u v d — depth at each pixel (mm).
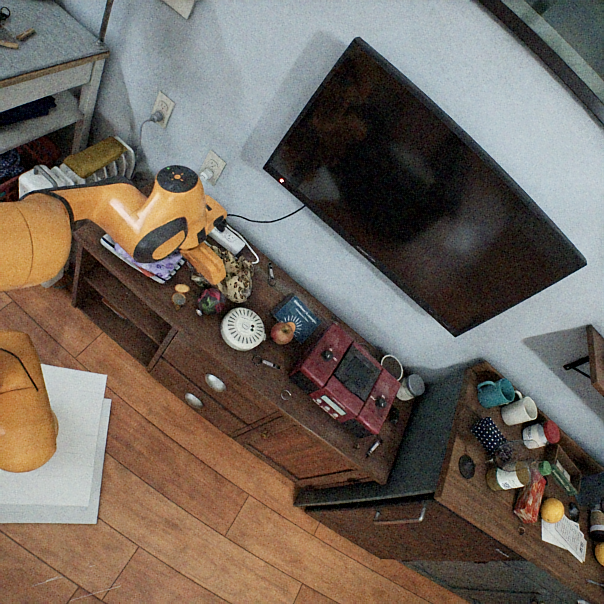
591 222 900
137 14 1041
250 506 1463
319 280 1384
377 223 1016
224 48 1012
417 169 889
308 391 1160
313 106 896
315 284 1403
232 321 1134
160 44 1075
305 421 1135
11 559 973
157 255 661
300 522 1531
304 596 1363
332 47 909
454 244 963
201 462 1459
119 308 1260
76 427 879
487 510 1013
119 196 640
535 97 798
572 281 1010
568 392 1235
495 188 841
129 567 1126
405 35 830
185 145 1267
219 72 1062
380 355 1436
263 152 1166
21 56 908
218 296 1105
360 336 1431
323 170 987
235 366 1108
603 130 774
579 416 1277
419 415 1346
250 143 1165
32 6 1018
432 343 1348
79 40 1058
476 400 1230
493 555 1120
